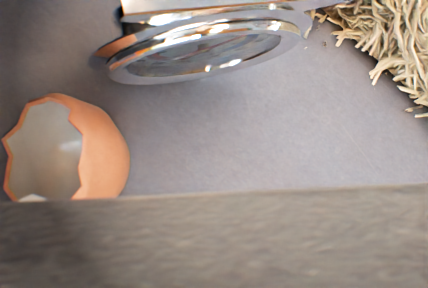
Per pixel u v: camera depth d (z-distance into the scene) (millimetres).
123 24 284
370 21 368
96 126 283
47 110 300
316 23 370
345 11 379
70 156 311
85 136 278
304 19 295
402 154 372
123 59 278
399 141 373
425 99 382
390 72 383
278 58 359
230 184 338
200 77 327
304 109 358
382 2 368
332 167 357
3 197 303
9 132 300
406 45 363
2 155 306
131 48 276
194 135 337
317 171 354
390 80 381
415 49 370
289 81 359
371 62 379
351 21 365
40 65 319
